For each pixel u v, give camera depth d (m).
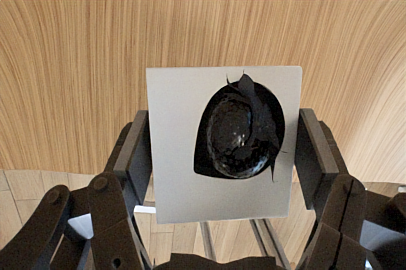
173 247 1.476
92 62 0.212
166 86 0.095
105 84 0.224
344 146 0.320
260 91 0.112
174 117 0.099
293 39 0.237
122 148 0.091
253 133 0.091
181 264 0.061
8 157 0.238
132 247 0.057
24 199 1.120
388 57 0.267
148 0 0.198
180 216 0.111
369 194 0.073
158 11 0.203
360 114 0.299
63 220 0.071
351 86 0.276
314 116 0.097
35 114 0.222
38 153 0.242
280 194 0.110
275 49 0.238
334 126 0.299
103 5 0.192
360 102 0.290
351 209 0.065
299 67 0.096
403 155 0.354
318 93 0.272
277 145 0.094
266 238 0.542
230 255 1.624
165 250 1.477
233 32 0.223
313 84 0.265
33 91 0.212
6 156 0.237
